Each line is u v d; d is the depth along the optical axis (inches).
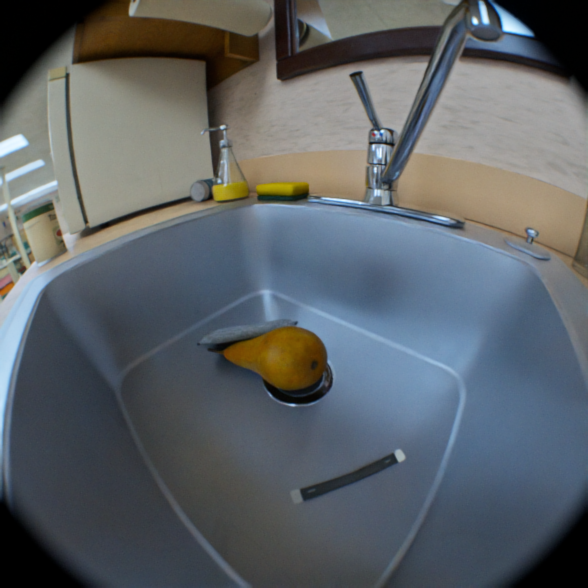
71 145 11.02
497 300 7.35
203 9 6.47
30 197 147.52
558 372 2.73
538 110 5.42
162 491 5.59
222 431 8.18
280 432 8.21
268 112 18.25
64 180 11.79
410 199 14.01
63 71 6.02
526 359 4.50
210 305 14.72
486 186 10.06
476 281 7.99
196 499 5.68
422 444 7.14
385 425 8.13
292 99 16.03
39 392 2.89
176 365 11.24
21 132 33.00
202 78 17.03
